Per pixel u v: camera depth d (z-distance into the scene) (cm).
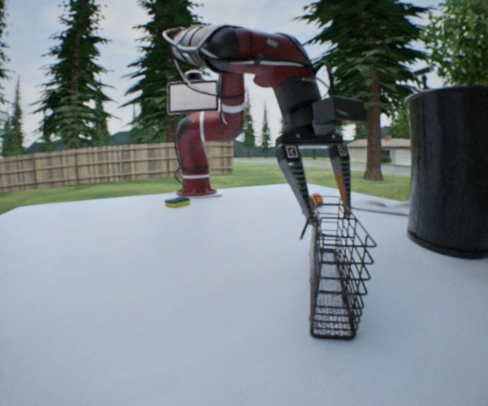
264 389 15.5
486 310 17.4
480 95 24.7
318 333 21.8
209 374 17.3
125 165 1077.9
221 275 36.3
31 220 66.3
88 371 15.6
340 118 26.9
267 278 34.9
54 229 57.6
